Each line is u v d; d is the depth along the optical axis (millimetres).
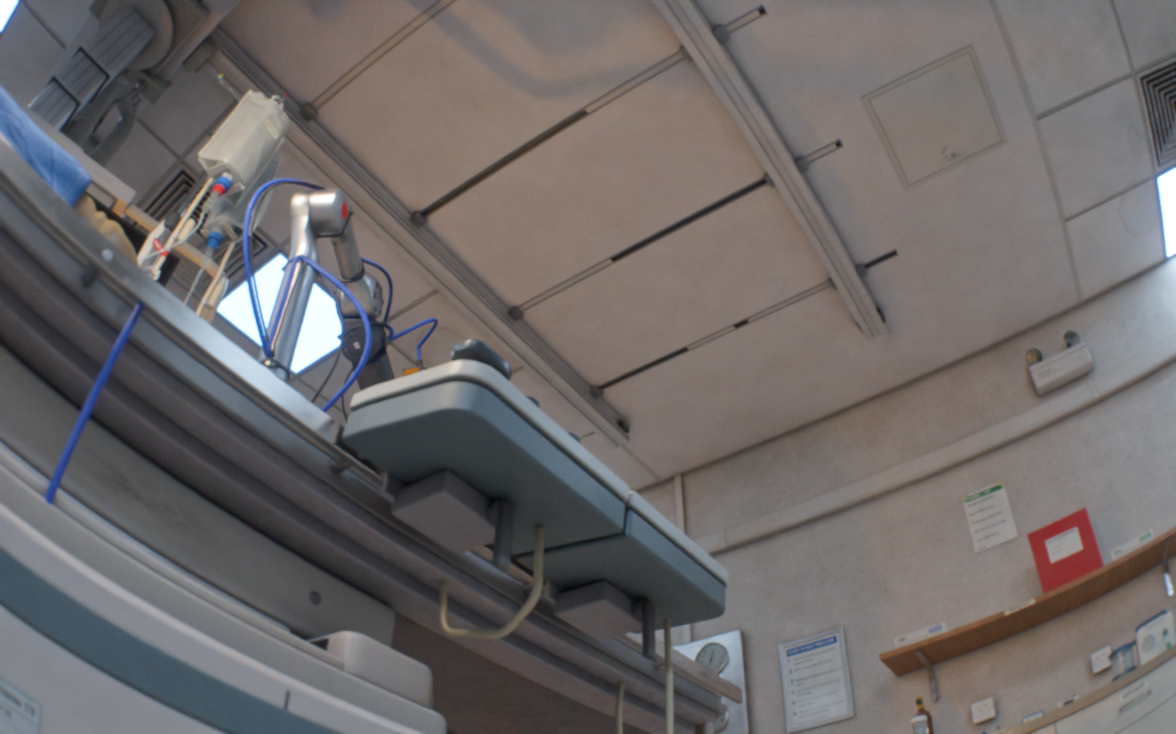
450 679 986
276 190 2991
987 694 2602
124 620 401
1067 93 2523
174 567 586
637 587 827
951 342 3549
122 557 454
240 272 3305
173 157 2850
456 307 3455
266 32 2478
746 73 2608
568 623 915
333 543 715
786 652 3300
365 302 1251
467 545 721
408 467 684
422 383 644
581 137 2821
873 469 3610
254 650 517
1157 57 2282
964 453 3289
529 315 3481
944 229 3063
